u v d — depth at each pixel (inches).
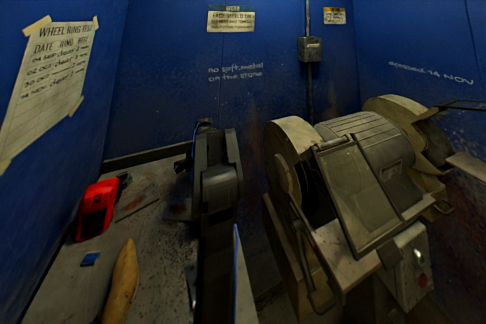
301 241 13.59
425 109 25.02
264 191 30.88
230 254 9.59
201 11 31.99
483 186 24.43
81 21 16.00
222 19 33.05
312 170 16.40
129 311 12.42
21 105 10.70
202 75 30.26
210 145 13.10
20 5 10.06
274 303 27.17
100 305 12.65
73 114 16.25
